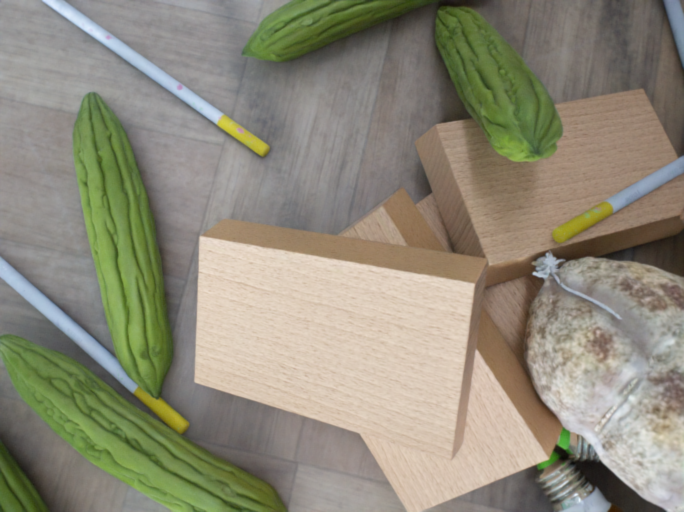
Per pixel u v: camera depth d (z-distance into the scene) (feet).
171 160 1.125
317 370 0.839
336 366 0.824
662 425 0.686
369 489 1.011
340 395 0.828
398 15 1.162
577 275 0.823
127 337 0.954
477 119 0.846
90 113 1.059
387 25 1.190
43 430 1.022
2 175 1.113
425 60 1.176
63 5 1.156
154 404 1.008
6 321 1.059
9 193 1.107
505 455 0.832
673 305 0.729
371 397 0.806
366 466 1.018
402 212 0.890
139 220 0.993
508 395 0.820
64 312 1.063
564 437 0.943
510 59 0.866
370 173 1.126
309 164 1.128
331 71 1.168
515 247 0.886
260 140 1.112
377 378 0.797
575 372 0.752
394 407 0.792
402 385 0.782
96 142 1.016
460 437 0.815
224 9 1.191
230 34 1.180
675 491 0.696
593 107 1.019
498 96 0.764
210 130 1.138
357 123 1.146
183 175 1.119
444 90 1.163
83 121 1.036
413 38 1.185
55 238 1.091
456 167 0.912
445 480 0.880
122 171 1.010
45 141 1.128
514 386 0.844
